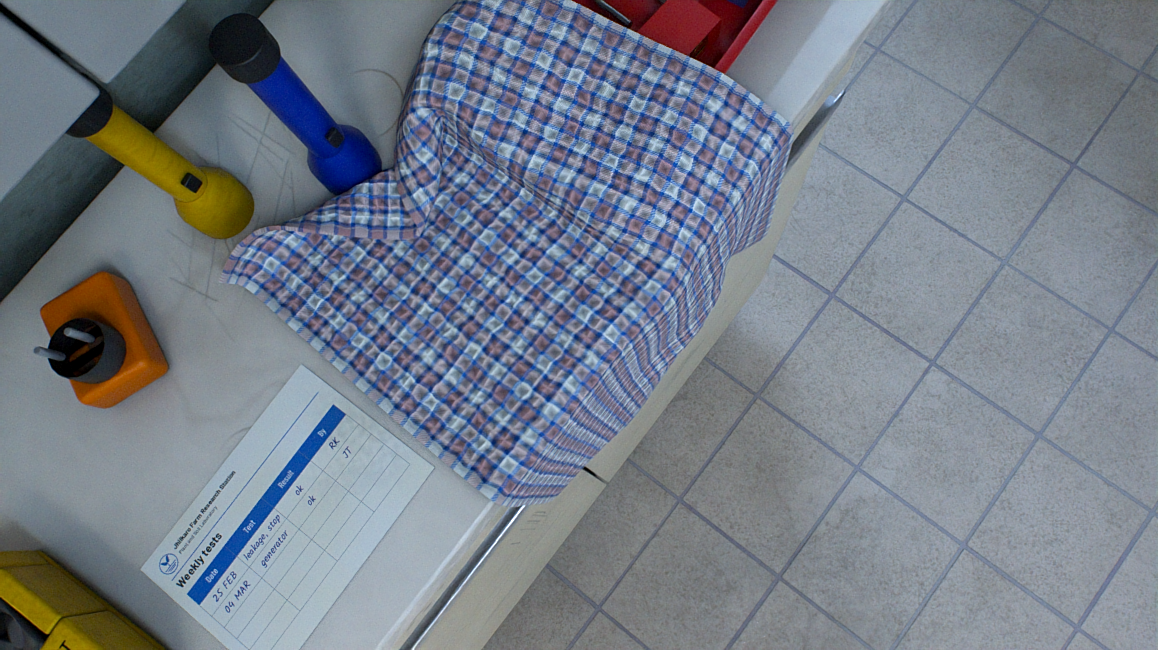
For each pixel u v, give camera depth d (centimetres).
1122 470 122.1
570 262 48.4
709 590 124.0
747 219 58.3
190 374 49.5
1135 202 131.3
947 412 126.6
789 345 131.4
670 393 112.8
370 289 49.2
